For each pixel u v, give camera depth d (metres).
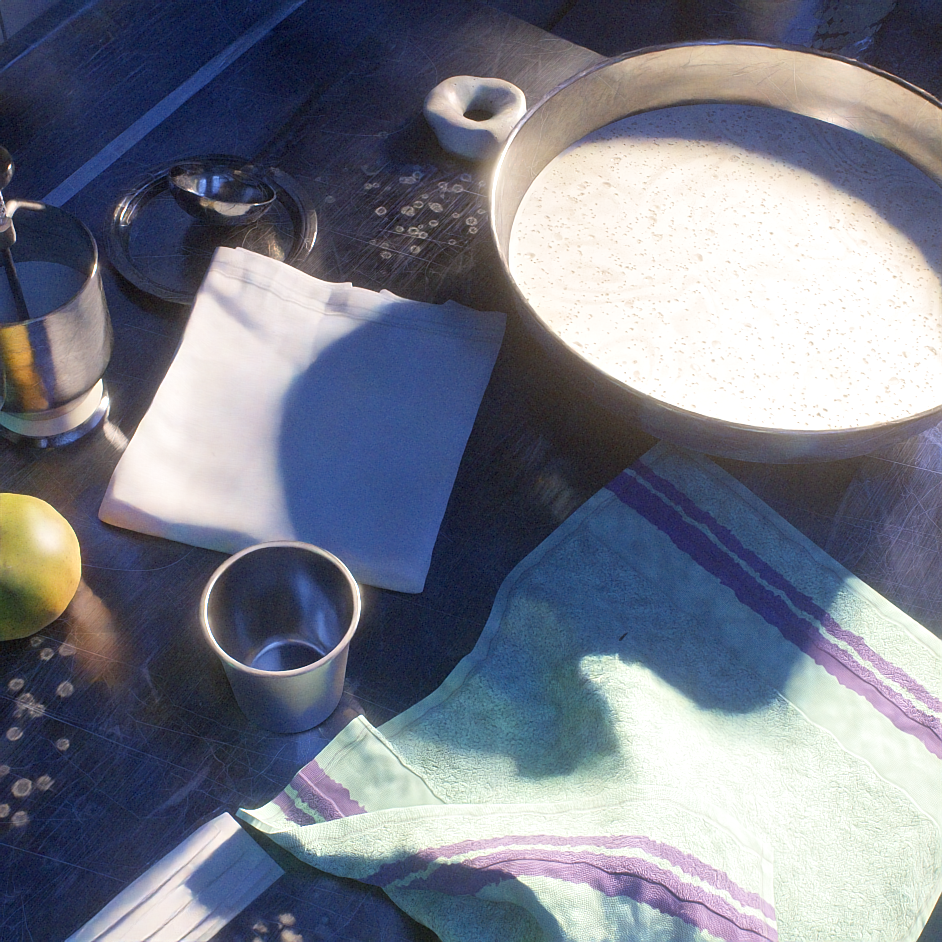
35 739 0.791
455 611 0.847
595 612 0.828
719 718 0.795
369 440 0.903
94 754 0.787
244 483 0.876
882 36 1.463
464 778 0.779
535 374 0.953
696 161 0.992
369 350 0.946
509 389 0.945
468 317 0.965
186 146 1.067
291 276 0.975
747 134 1.010
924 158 0.990
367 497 0.881
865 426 0.807
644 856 0.681
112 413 0.922
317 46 1.138
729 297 0.920
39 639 0.827
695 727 0.774
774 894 0.734
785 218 0.963
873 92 0.993
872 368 0.890
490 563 0.867
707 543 0.875
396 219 1.031
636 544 0.873
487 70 1.129
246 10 1.121
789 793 0.775
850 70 0.992
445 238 1.022
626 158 0.991
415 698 0.814
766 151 1.001
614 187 0.973
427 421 0.914
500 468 0.908
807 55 0.997
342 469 0.890
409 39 1.147
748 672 0.826
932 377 0.888
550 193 0.969
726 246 0.946
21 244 0.877
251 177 1.026
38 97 0.967
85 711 0.802
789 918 0.734
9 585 0.782
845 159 0.999
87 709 0.803
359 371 0.934
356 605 0.750
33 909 0.737
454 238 1.022
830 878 0.753
